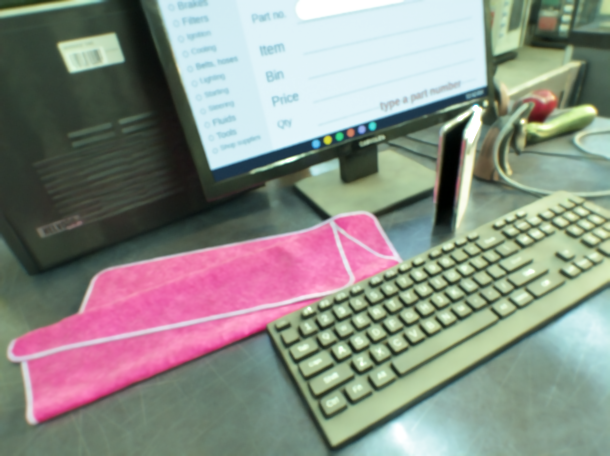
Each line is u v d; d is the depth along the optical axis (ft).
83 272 1.701
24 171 1.504
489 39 1.997
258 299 1.420
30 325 1.464
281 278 1.499
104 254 1.797
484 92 2.081
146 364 1.221
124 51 1.505
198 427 1.070
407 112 1.901
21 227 1.584
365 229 1.718
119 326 1.382
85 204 1.672
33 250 1.647
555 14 15.875
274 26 1.529
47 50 1.378
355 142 1.811
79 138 1.555
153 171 1.771
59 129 1.505
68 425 1.113
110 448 1.046
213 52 1.458
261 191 2.132
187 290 1.491
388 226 1.745
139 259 1.736
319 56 1.638
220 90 1.503
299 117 1.669
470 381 1.097
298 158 1.708
